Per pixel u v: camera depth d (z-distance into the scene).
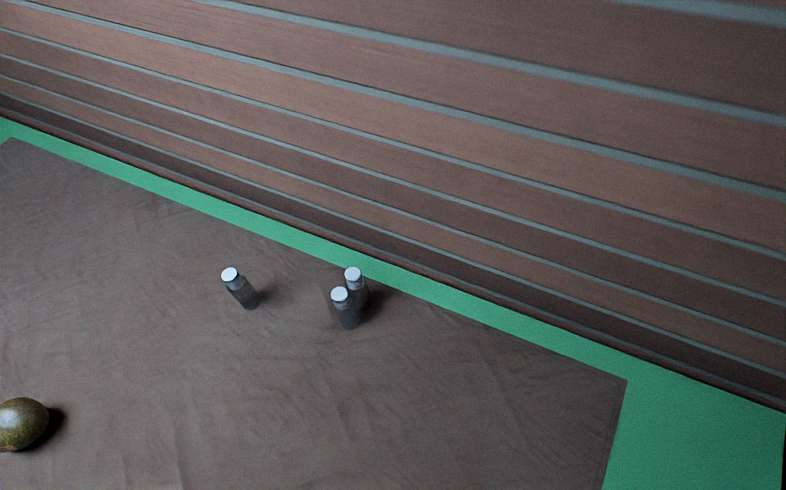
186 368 0.730
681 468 0.593
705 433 0.612
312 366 0.713
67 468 0.662
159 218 0.911
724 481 0.581
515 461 0.614
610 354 0.682
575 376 0.668
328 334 0.740
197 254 0.853
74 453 0.673
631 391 0.650
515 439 0.629
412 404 0.667
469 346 0.707
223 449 0.657
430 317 0.740
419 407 0.664
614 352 0.683
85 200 0.958
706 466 0.591
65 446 0.680
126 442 0.675
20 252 0.896
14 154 1.061
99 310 0.805
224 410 0.688
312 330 0.747
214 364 0.730
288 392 0.694
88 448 0.675
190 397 0.703
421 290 0.770
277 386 0.700
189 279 0.824
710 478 0.584
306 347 0.731
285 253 0.836
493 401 0.659
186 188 0.952
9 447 0.640
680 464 0.595
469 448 0.628
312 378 0.702
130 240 0.887
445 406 0.661
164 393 0.711
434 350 0.709
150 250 0.869
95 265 0.861
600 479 0.593
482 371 0.684
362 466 0.628
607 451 0.610
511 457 0.617
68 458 0.670
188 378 0.721
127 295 0.817
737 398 0.633
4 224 0.941
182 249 0.863
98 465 0.660
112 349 0.761
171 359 0.741
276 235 0.862
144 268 0.847
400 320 0.742
